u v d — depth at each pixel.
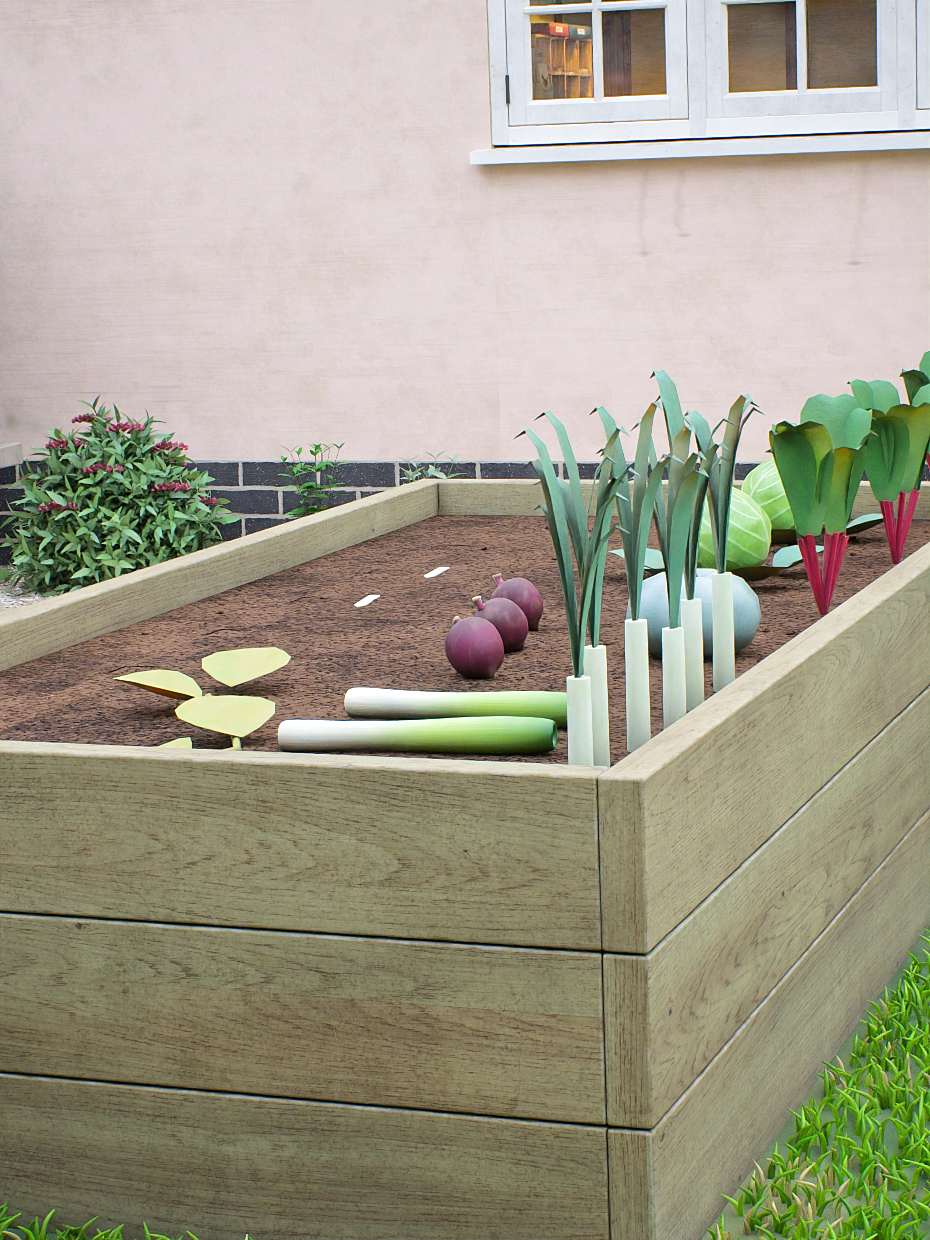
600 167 6.989
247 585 4.201
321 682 3.379
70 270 7.549
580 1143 2.601
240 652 3.379
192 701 3.068
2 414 7.694
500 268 7.123
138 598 3.890
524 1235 2.637
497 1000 2.607
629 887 2.542
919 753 3.723
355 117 7.193
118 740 3.073
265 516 7.460
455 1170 2.651
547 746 2.907
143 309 7.492
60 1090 2.790
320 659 3.539
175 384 7.496
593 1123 2.594
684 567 3.104
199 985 2.715
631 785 2.525
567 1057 2.591
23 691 3.390
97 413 7.239
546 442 7.157
